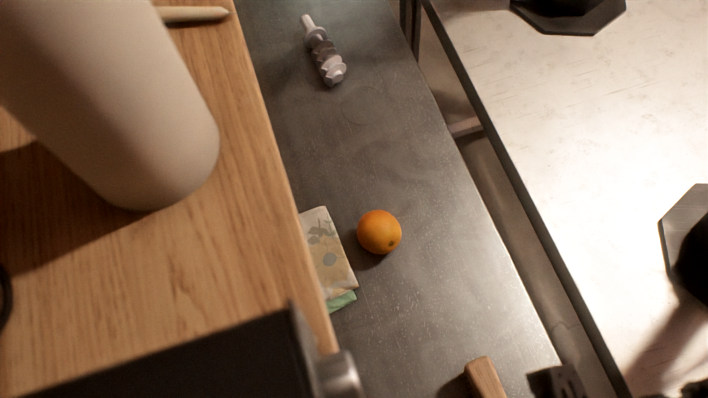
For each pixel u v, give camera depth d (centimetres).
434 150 89.6
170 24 51.6
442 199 85.7
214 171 44.4
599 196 83.6
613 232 80.9
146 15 32.0
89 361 38.3
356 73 97.5
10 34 25.5
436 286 79.7
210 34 50.8
